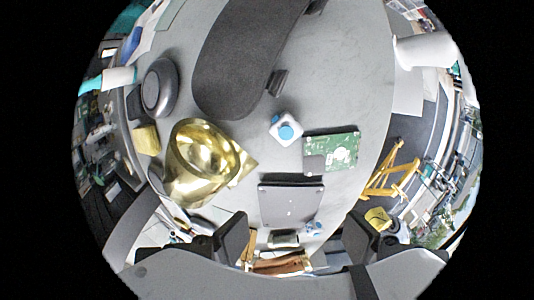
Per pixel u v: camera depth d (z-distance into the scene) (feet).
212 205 0.884
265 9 0.229
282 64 0.443
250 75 0.359
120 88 0.384
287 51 0.415
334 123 0.540
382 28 0.254
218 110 0.415
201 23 0.317
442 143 2.925
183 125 0.379
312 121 0.546
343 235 0.227
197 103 0.404
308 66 0.439
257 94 0.401
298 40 0.386
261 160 0.651
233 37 0.282
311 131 0.568
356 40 0.343
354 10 0.245
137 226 0.519
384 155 3.720
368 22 0.264
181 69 0.436
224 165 0.573
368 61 0.383
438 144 3.043
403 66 0.527
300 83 0.476
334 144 0.555
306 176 0.684
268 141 0.601
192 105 0.530
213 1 0.245
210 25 0.334
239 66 0.337
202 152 0.604
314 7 0.238
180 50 0.380
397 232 3.911
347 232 0.210
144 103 0.395
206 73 0.343
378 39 0.304
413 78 0.562
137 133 0.494
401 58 0.486
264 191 0.663
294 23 0.272
